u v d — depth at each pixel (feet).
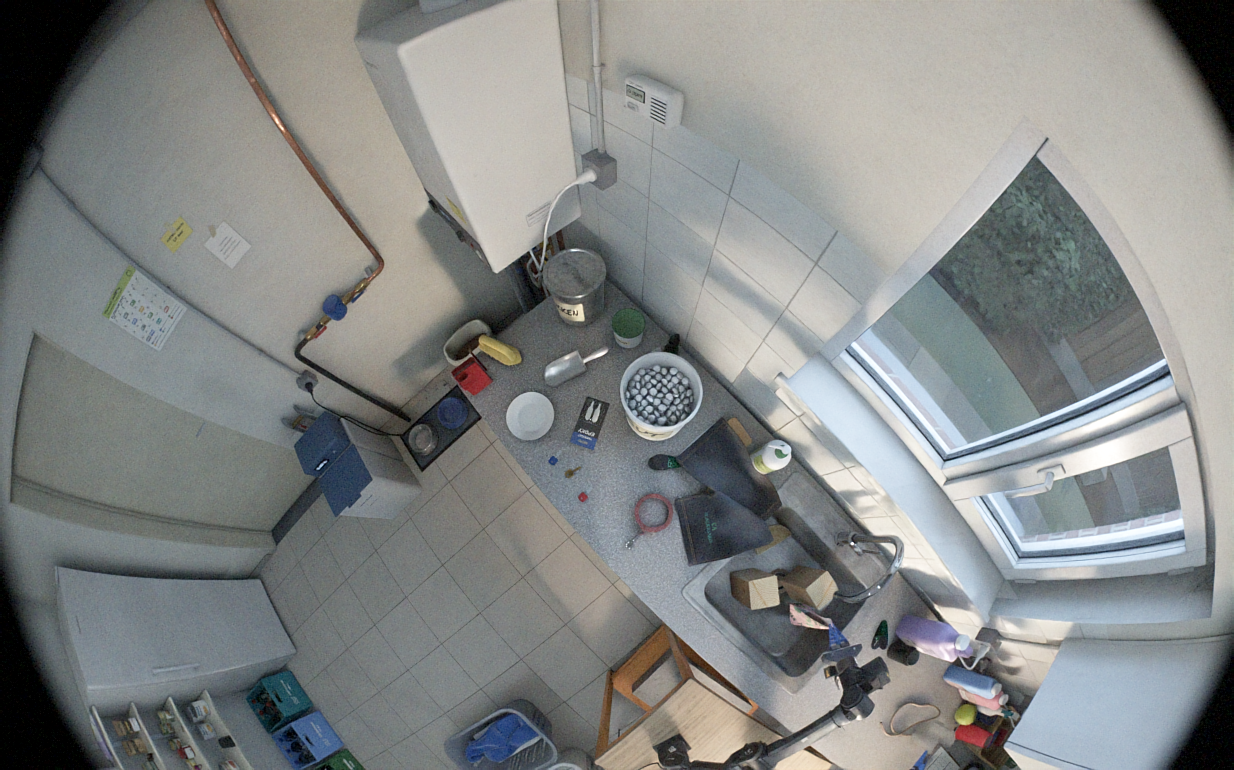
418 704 4.945
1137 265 0.495
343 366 4.737
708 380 3.862
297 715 4.123
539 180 2.881
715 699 2.988
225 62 0.911
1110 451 0.922
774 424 3.649
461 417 6.589
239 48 0.925
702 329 3.519
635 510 3.388
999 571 2.323
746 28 1.104
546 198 3.115
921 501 2.592
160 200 1.170
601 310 3.998
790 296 2.280
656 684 4.650
